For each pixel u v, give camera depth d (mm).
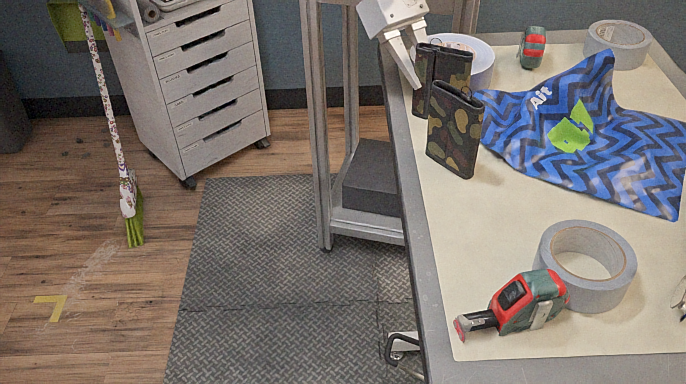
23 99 2452
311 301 1760
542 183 835
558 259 731
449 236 764
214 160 2151
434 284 709
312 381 1567
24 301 1798
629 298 685
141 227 1989
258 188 2138
